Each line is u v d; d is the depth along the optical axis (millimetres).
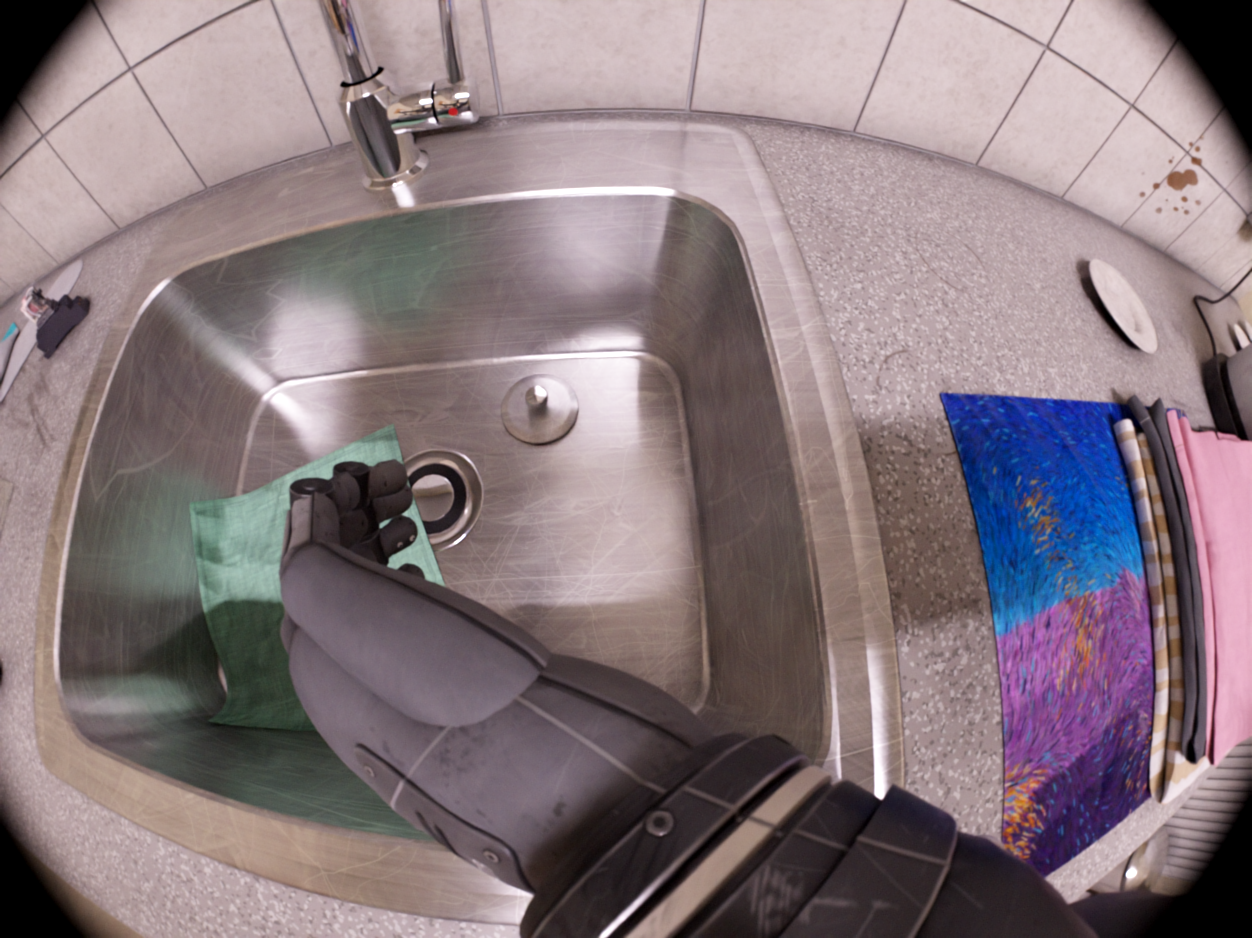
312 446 389
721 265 289
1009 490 207
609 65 269
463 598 79
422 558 356
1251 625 147
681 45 254
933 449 215
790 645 209
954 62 228
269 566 348
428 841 150
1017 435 219
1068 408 229
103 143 193
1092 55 166
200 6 139
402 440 393
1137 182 265
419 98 219
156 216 290
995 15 176
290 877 132
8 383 222
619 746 58
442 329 378
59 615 163
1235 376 215
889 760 160
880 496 205
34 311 197
